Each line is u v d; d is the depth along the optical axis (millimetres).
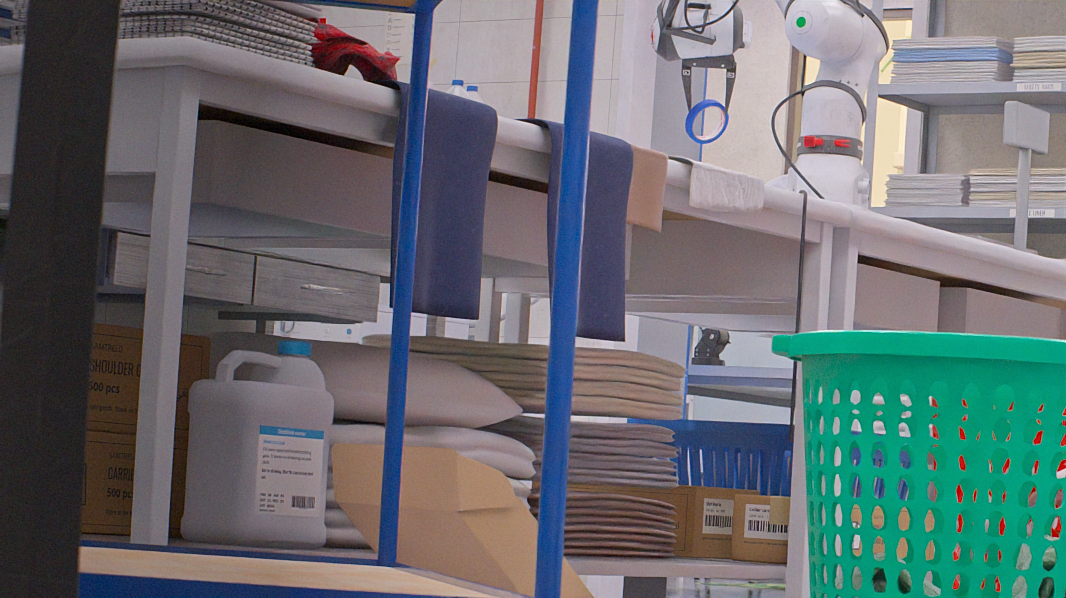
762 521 5127
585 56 2101
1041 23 8137
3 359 1142
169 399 3445
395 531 2928
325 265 6436
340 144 4214
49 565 1135
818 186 5069
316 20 3764
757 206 4667
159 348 3433
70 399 1146
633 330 8762
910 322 5702
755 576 4814
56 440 1138
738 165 12930
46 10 1149
